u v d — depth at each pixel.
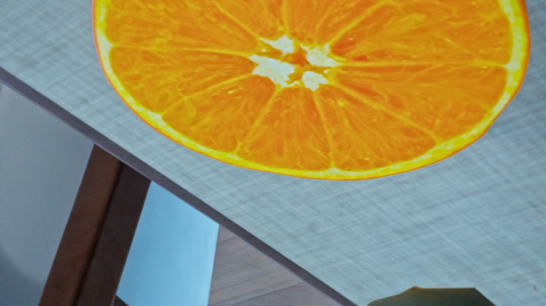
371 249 0.275
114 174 0.567
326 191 0.253
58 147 0.827
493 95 0.166
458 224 0.260
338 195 0.254
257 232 0.273
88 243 0.546
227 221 0.271
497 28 0.153
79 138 0.838
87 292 0.535
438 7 0.150
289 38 0.160
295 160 0.189
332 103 0.173
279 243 0.277
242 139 0.185
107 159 0.578
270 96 0.173
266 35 0.160
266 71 0.167
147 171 0.254
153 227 0.844
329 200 0.256
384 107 0.173
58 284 0.542
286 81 0.169
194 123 0.182
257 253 1.791
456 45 0.157
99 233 0.549
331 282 0.293
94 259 0.543
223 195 0.259
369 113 0.174
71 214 0.570
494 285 0.284
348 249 0.276
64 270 0.546
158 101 0.177
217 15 0.157
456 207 0.253
